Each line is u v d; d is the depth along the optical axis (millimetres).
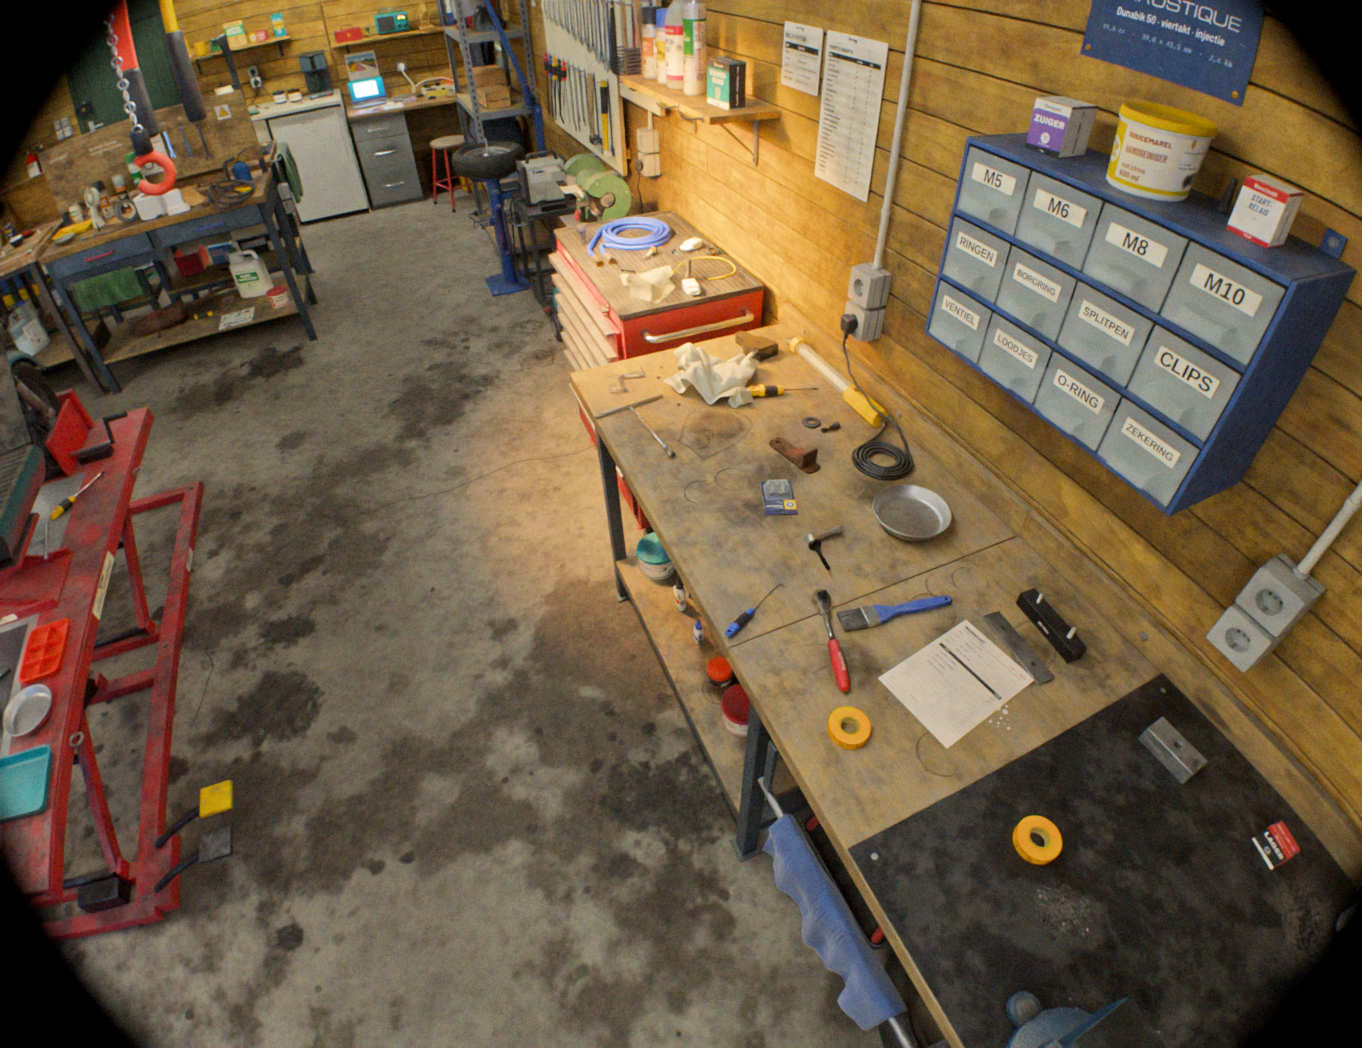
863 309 1501
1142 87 816
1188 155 707
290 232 3730
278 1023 1373
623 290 1938
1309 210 674
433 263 4442
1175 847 842
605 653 2150
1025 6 932
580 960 1511
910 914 804
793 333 1877
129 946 1455
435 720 1978
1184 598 1002
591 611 2275
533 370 3408
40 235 2904
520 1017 1418
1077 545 1186
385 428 3062
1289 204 626
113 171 3045
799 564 1241
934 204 1264
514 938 1544
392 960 1497
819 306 1754
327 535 2554
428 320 3833
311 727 1954
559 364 3448
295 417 3146
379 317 3882
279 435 3042
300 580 2386
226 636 2198
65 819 1263
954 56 1093
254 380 3411
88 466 2101
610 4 2300
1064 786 918
